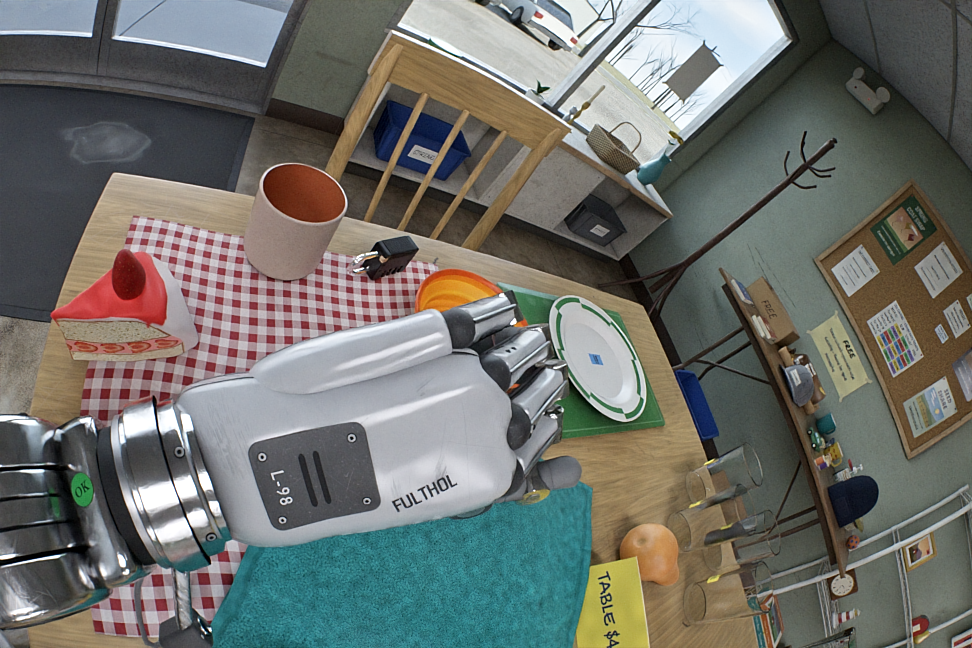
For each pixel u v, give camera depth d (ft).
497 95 2.087
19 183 2.421
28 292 2.246
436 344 0.474
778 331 5.523
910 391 4.009
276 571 0.746
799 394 4.561
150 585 0.577
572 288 2.165
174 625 0.431
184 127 4.222
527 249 7.303
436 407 0.457
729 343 7.220
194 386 0.412
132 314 0.654
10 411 1.812
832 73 4.931
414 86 1.928
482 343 0.792
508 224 7.379
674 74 6.068
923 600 2.777
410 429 0.450
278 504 0.401
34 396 0.582
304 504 0.416
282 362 0.439
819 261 5.642
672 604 1.365
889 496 4.032
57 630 0.383
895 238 4.317
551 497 1.311
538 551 1.165
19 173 2.442
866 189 4.762
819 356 5.622
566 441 1.515
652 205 7.362
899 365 4.241
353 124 1.959
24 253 2.309
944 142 3.112
